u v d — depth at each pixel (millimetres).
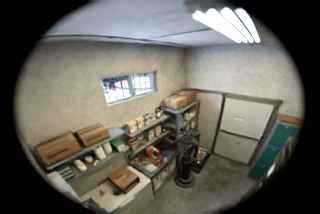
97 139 1388
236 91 2368
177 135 2455
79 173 1313
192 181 2506
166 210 1945
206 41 1725
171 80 2557
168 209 1964
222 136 2910
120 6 494
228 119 2656
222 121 2765
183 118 2780
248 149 2600
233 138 2745
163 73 2310
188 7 480
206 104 2897
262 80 2004
